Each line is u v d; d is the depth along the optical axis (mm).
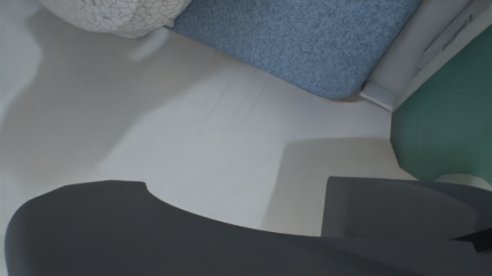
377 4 186
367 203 89
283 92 322
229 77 320
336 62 237
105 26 172
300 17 218
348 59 230
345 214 98
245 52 269
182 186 268
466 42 170
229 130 296
